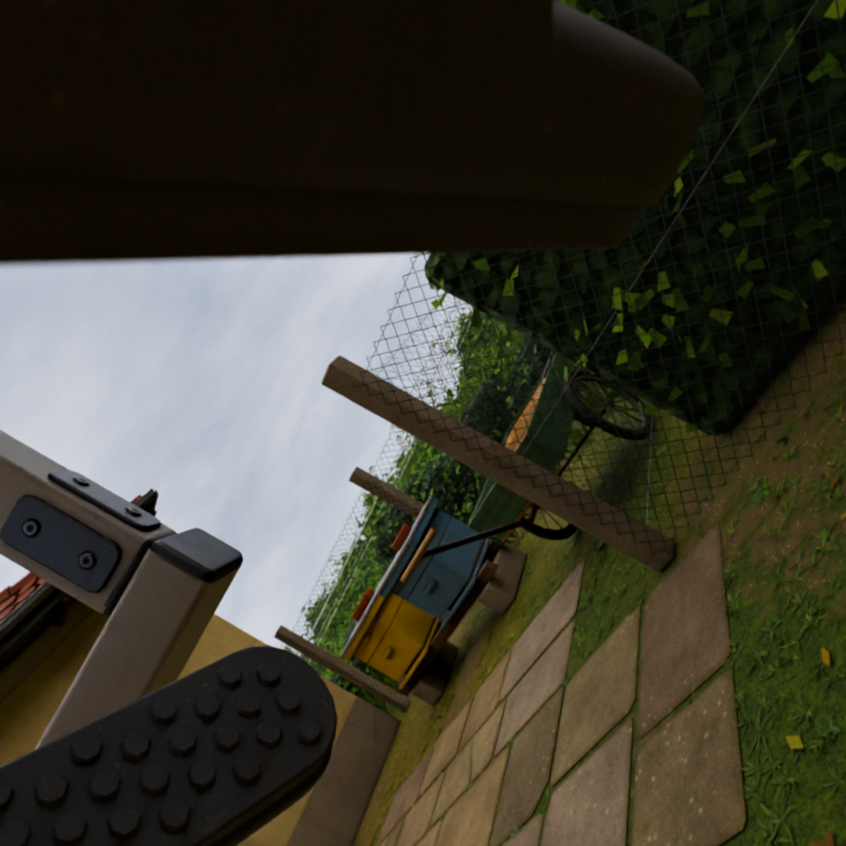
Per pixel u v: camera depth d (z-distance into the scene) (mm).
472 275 2636
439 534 4910
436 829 3550
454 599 4826
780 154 2146
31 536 258
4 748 5124
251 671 86
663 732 1944
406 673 5327
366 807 5811
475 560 4855
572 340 2634
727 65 2102
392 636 5173
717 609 2020
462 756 3817
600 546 3401
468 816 3169
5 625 5281
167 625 251
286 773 78
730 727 1661
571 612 3316
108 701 251
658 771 1861
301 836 5447
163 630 251
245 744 78
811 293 2315
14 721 5284
